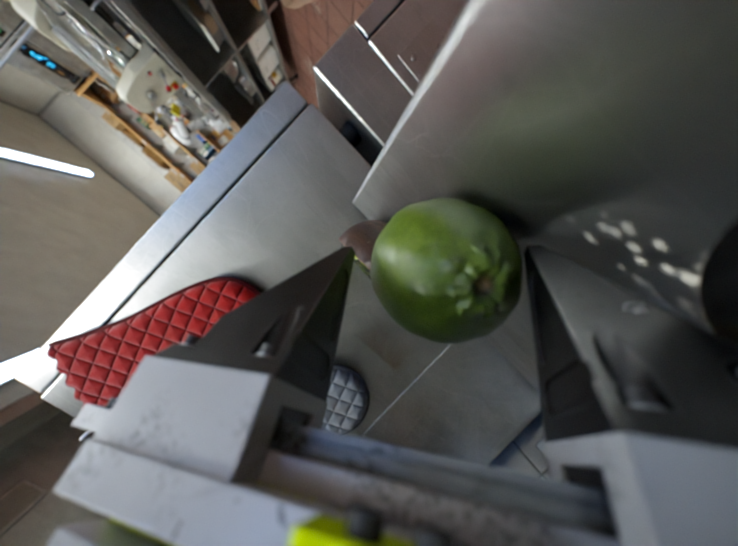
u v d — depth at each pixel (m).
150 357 0.073
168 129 3.931
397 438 0.490
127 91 1.522
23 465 0.989
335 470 0.056
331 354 0.095
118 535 0.055
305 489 0.056
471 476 0.056
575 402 0.059
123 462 0.057
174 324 0.371
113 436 0.062
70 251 2.353
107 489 0.054
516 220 0.098
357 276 0.430
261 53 2.198
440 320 0.088
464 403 0.497
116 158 4.038
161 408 0.063
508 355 0.409
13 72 3.287
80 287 2.145
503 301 0.085
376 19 0.374
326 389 0.092
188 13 1.557
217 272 0.399
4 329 1.549
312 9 1.673
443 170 0.109
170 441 0.058
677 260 0.060
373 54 0.379
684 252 0.058
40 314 1.760
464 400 0.496
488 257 0.081
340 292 0.104
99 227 2.907
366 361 0.457
